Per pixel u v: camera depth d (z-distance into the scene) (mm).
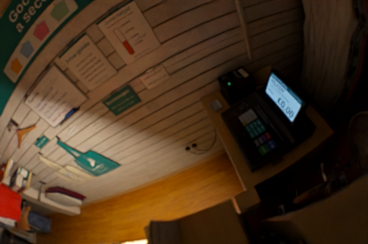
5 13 307
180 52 854
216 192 1576
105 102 938
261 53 965
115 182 1704
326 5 444
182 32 777
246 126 784
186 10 690
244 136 772
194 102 1144
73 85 780
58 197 1454
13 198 1009
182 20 716
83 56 693
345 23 391
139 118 1118
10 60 496
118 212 1861
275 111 735
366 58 547
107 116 1027
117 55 762
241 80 887
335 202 183
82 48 661
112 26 638
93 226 1848
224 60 951
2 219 749
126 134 1196
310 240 171
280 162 667
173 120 1220
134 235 1590
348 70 581
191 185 1734
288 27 837
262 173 682
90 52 693
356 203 152
